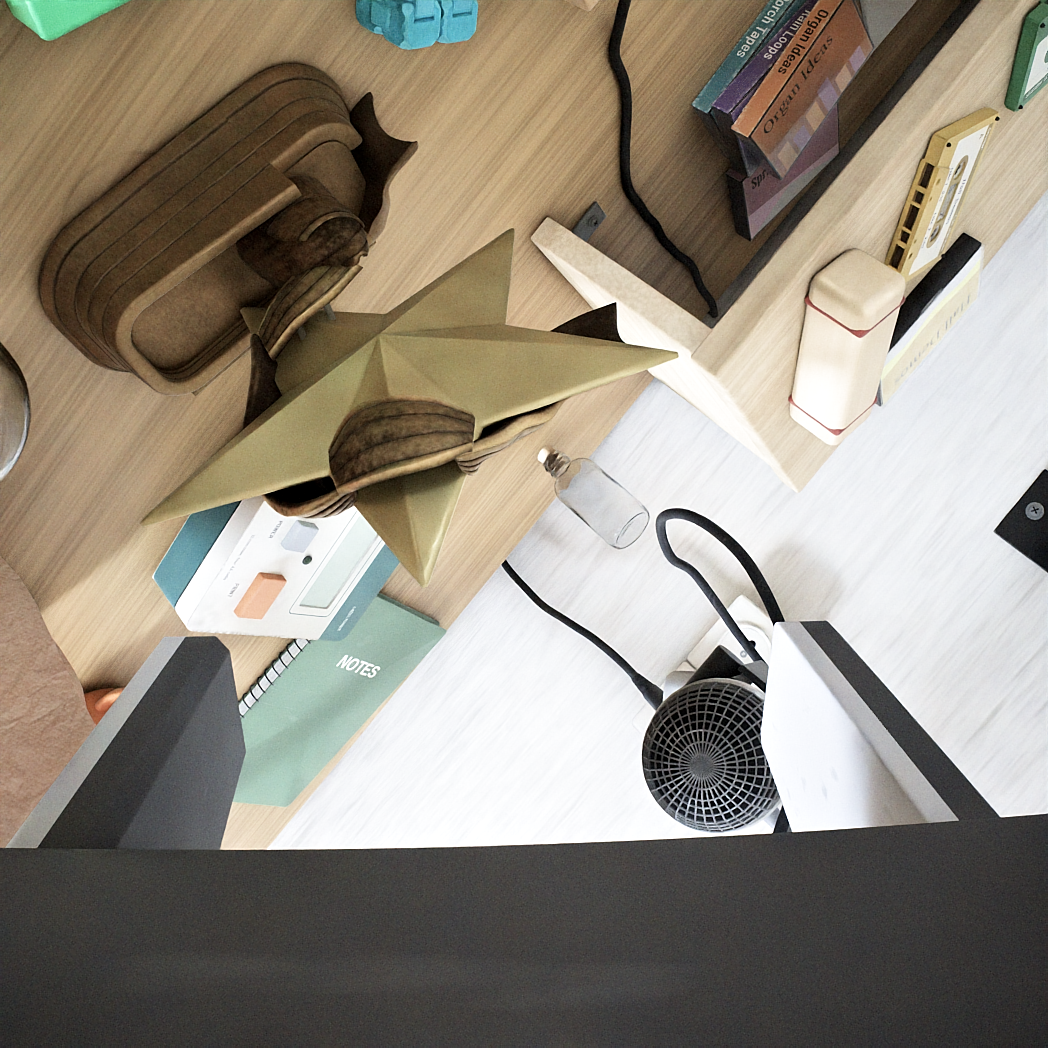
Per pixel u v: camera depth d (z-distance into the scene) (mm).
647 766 314
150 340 405
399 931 59
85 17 310
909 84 790
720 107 594
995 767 648
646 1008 53
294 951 57
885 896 61
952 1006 52
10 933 58
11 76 340
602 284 561
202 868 64
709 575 774
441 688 861
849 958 56
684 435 812
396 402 319
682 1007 53
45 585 506
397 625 755
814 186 809
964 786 89
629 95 562
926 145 501
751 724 302
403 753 863
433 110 483
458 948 58
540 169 562
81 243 385
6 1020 52
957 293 632
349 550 591
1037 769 636
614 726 781
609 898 61
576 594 823
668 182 651
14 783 290
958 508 699
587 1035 52
